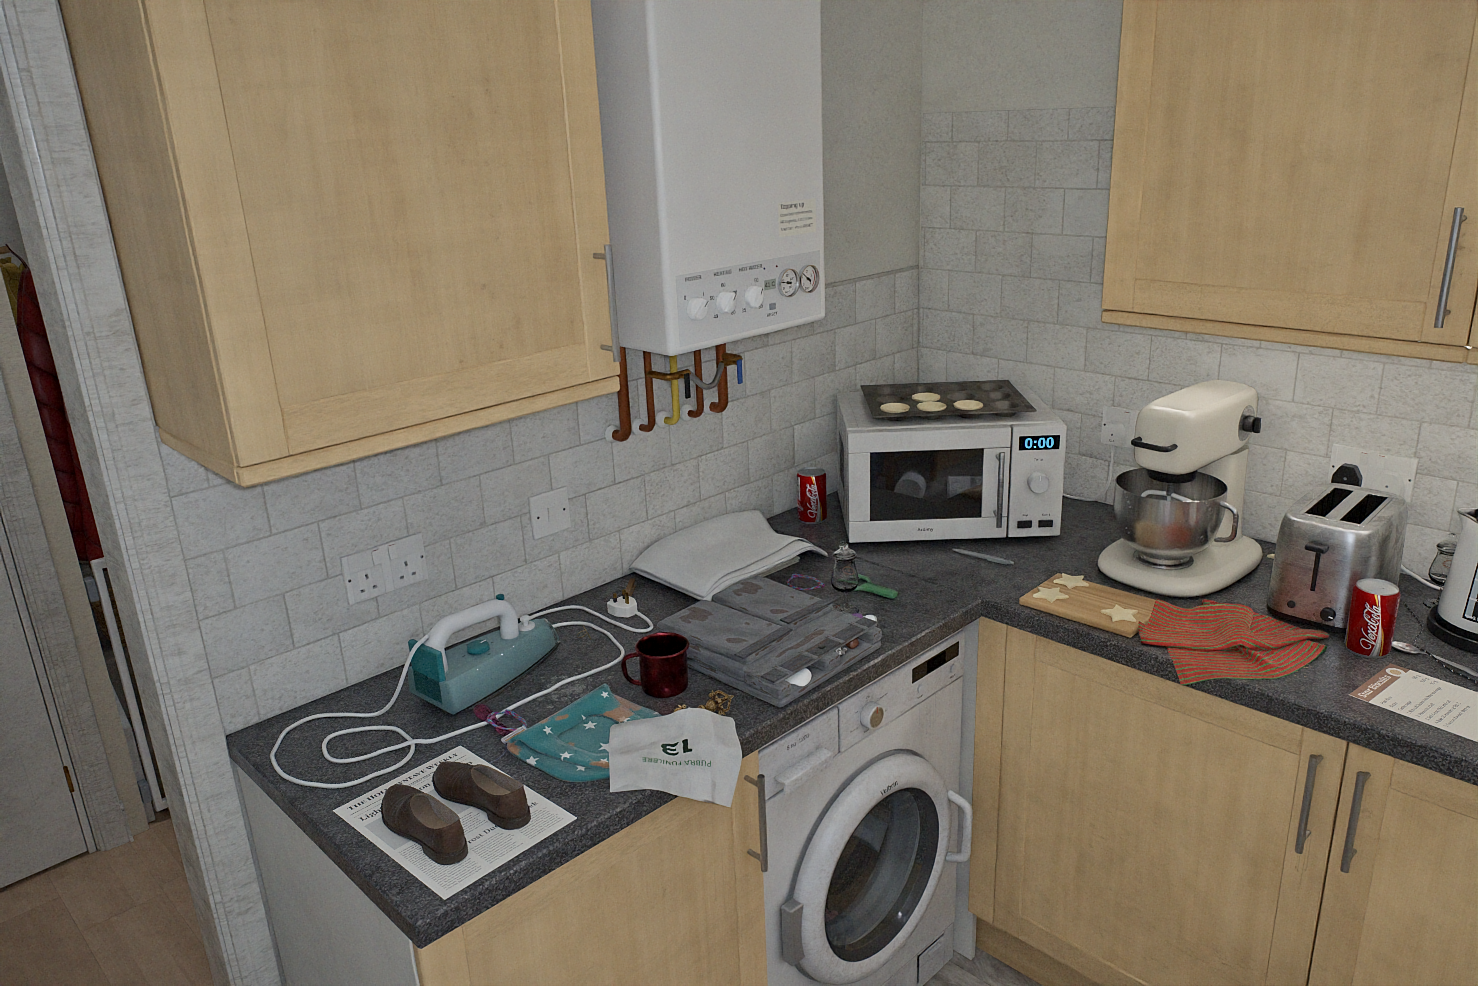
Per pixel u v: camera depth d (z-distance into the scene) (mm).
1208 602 1958
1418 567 2065
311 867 1569
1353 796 1631
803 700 1742
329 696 1820
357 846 1439
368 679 1870
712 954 1752
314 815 1508
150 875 2810
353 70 1330
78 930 2627
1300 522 1869
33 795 2776
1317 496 1970
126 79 1259
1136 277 1996
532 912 1448
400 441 1479
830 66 2351
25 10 1332
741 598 1967
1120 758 1964
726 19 1752
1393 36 1614
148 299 1419
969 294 2628
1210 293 1902
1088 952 2134
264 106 1267
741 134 1827
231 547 1661
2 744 2698
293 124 1294
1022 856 2191
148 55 1189
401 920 1326
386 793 1512
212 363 1303
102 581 2780
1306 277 1787
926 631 1952
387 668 1895
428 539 1897
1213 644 1833
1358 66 1656
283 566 1723
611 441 2119
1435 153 1614
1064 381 2504
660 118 1703
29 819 2781
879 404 2352
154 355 1465
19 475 2583
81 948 2568
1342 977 1761
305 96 1297
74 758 2820
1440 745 1549
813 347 2498
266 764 1634
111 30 1252
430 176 1429
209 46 1209
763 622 1872
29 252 1485
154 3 1163
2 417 2534
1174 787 1899
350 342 1401
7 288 2990
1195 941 1952
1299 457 2170
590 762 1580
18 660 2686
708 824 1674
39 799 2788
